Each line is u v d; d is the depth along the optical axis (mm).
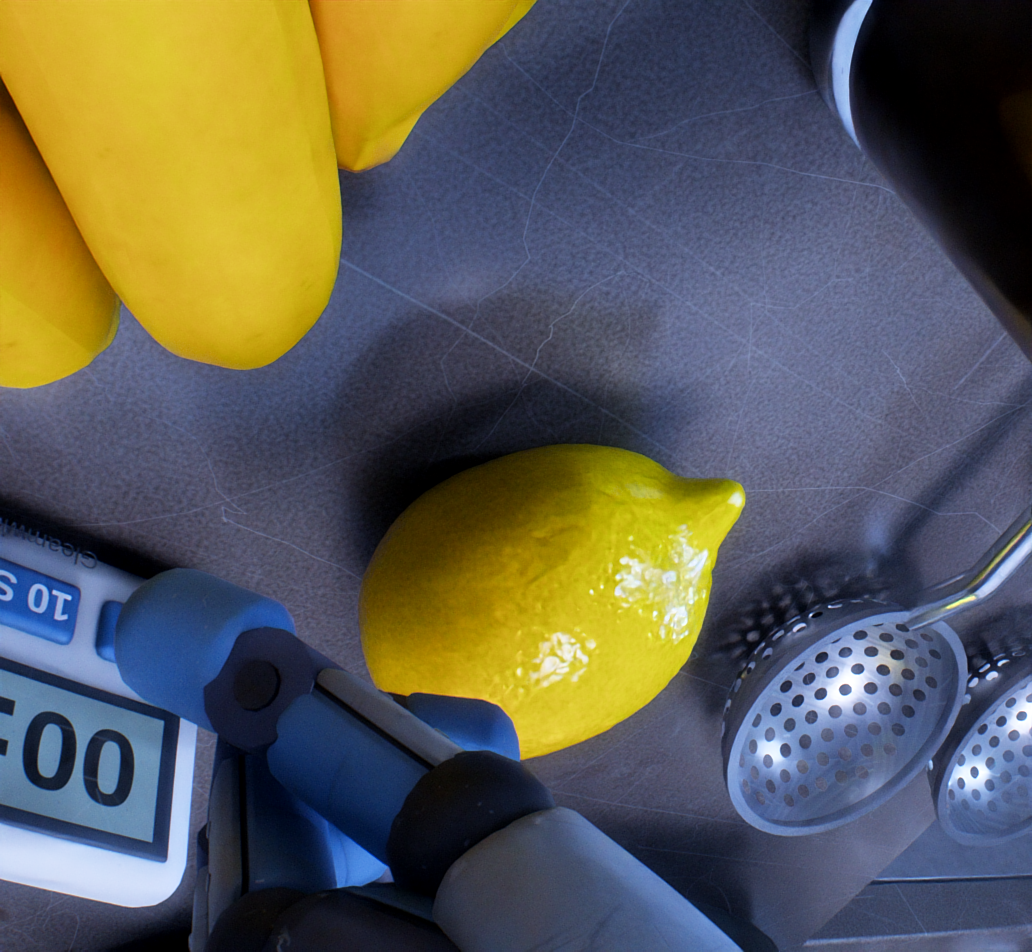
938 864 563
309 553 262
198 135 117
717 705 349
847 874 447
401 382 245
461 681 222
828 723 352
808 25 231
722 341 269
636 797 364
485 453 263
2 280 133
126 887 201
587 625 224
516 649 221
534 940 106
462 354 246
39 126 113
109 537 241
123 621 136
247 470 244
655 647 233
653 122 231
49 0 99
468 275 236
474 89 214
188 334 143
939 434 312
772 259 260
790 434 293
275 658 132
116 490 235
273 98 123
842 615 311
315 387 238
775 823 322
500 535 226
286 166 130
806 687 349
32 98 109
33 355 151
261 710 128
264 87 121
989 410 314
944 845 577
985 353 301
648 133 232
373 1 137
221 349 148
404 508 264
